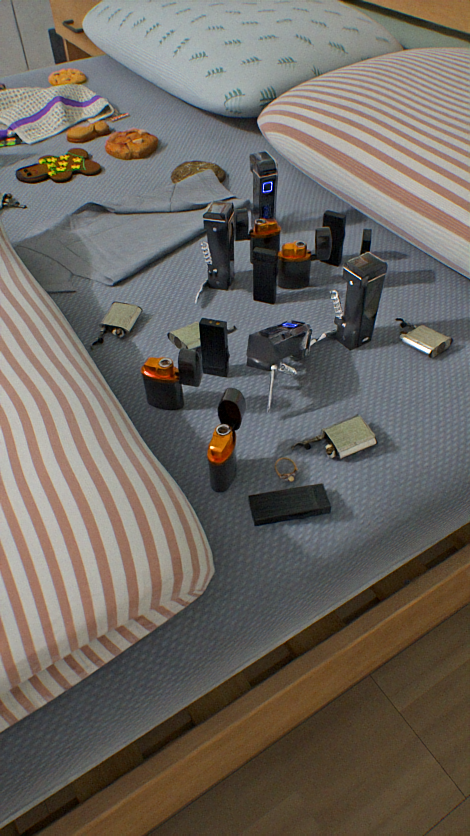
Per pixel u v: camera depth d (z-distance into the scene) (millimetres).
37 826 583
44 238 879
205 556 456
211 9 1134
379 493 575
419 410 633
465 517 642
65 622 396
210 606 509
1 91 1172
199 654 501
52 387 531
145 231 887
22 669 387
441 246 731
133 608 412
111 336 732
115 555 419
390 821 806
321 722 891
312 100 900
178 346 706
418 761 853
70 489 444
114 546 422
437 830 798
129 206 923
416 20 1247
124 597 409
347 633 635
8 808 470
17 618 394
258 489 570
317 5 1150
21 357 557
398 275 801
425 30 1239
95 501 440
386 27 1316
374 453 598
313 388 661
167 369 606
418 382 660
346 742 872
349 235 871
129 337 730
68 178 1008
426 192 737
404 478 587
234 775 848
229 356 662
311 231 882
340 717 895
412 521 582
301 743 873
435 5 1147
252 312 756
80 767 503
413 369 675
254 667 947
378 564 590
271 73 1042
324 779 841
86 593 404
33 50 2382
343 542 553
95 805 537
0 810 463
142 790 545
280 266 766
